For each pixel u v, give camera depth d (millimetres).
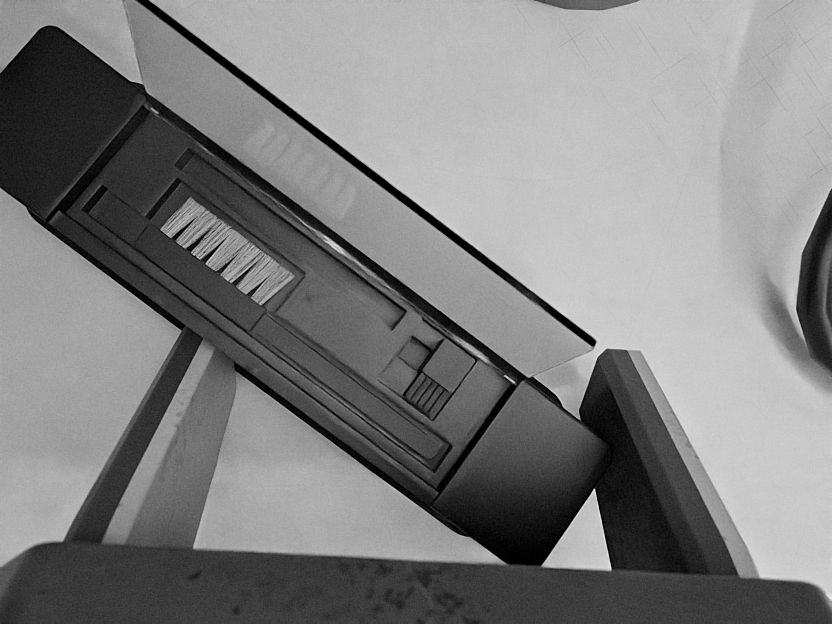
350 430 119
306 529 144
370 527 146
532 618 69
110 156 120
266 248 125
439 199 152
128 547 71
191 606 67
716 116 160
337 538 145
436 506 118
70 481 141
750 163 160
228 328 121
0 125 116
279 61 151
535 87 157
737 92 161
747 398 156
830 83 164
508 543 118
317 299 122
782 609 72
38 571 68
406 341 126
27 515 139
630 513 111
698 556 90
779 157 161
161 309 138
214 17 151
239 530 143
